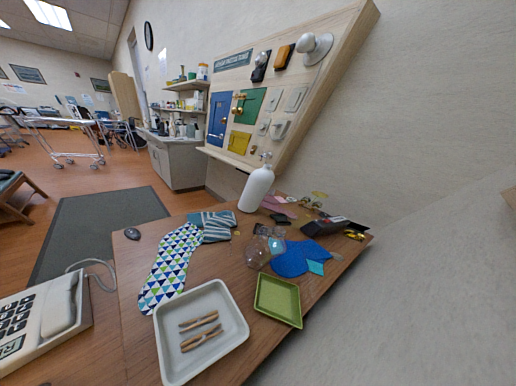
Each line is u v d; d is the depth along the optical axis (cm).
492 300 12.6
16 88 446.8
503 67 36.8
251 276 32.7
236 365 20.7
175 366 19.9
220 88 103.5
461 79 41.5
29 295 35.0
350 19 46.6
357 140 63.3
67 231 121.7
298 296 28.3
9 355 25.3
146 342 21.9
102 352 30.3
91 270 44.9
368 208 68.0
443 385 9.8
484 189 35.4
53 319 29.2
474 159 43.8
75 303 34.5
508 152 39.7
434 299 16.2
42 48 420.2
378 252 41.0
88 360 29.2
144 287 28.4
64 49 432.8
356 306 24.1
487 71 38.5
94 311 36.1
